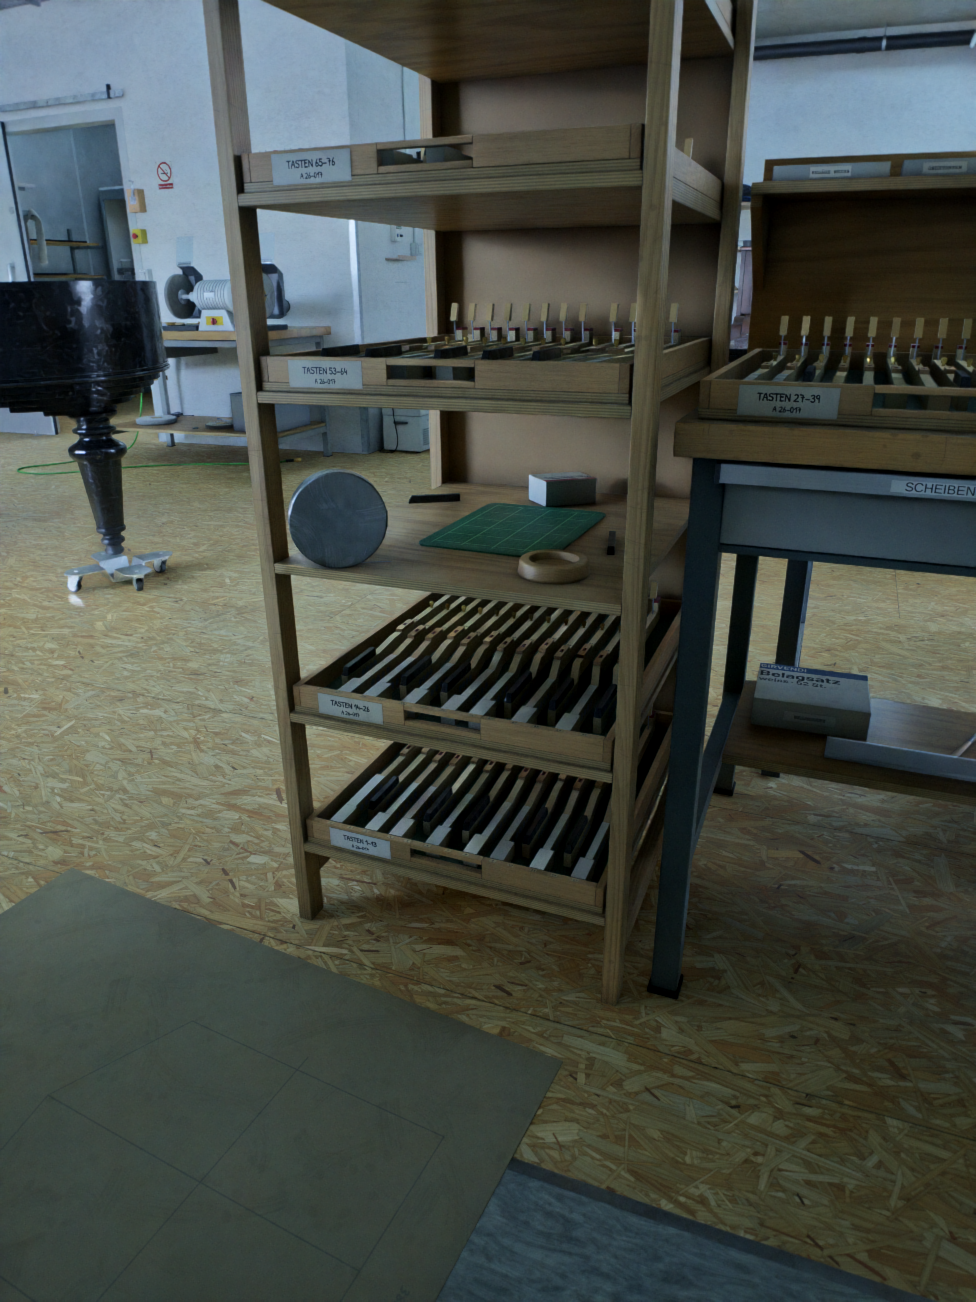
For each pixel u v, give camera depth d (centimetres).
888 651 259.0
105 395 294.3
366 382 111.3
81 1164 107.6
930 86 717.9
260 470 121.4
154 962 140.8
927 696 230.3
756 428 98.1
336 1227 100.2
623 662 111.1
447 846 140.7
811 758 149.2
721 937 145.7
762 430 97.9
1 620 289.9
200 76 526.4
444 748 126.5
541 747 120.9
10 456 585.2
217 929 148.1
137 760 202.4
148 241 580.5
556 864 136.3
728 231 140.8
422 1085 118.6
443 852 134.4
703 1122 113.0
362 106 513.9
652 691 140.6
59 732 215.5
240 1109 115.1
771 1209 101.9
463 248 161.2
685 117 140.3
